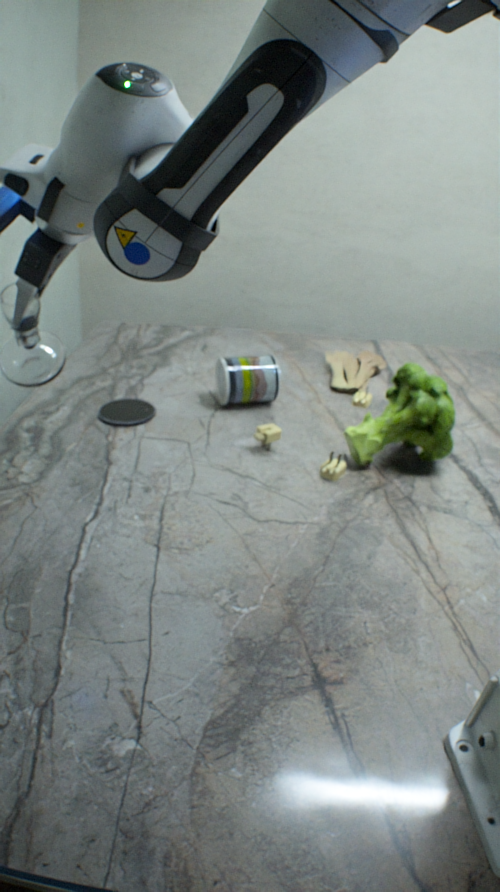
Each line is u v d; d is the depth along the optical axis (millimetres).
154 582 696
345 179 1488
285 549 763
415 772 486
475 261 1560
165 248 514
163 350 1346
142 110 510
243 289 1635
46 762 475
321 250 1576
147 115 517
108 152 539
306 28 399
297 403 1138
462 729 515
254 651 612
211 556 744
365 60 426
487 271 1570
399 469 947
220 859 410
